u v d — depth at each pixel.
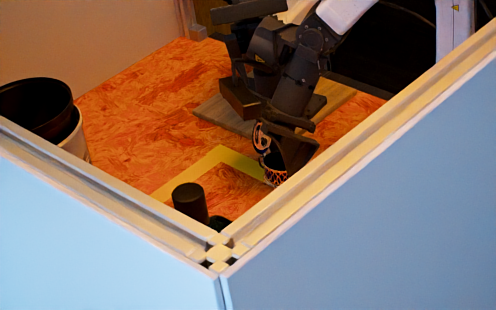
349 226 0.682
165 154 1.726
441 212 0.782
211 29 2.874
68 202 0.691
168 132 1.783
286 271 0.641
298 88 1.516
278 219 0.634
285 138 1.517
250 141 1.724
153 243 0.631
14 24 1.756
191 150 1.725
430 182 0.751
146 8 1.987
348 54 3.294
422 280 0.796
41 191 0.717
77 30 1.872
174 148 1.737
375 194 0.694
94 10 1.887
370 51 3.208
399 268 0.759
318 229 0.653
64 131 1.389
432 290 0.817
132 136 1.788
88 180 0.707
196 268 0.605
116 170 1.705
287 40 1.491
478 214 0.837
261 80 1.751
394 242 0.739
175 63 1.991
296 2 1.745
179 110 1.840
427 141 0.726
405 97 0.733
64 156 0.728
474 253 0.858
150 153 1.734
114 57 1.966
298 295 0.662
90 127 1.833
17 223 0.789
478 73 0.753
